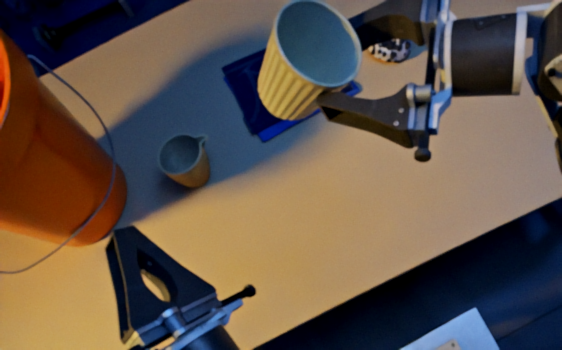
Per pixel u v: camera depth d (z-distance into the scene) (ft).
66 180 1.511
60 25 2.765
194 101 2.064
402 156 2.050
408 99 0.813
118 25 2.765
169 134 2.055
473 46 0.760
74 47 2.756
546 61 0.744
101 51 2.080
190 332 0.887
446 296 4.389
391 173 2.045
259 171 2.044
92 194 1.711
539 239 4.421
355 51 0.908
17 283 2.016
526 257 4.411
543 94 0.874
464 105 2.065
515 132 2.059
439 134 2.056
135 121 2.059
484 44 0.752
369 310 4.380
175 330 0.844
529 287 4.396
